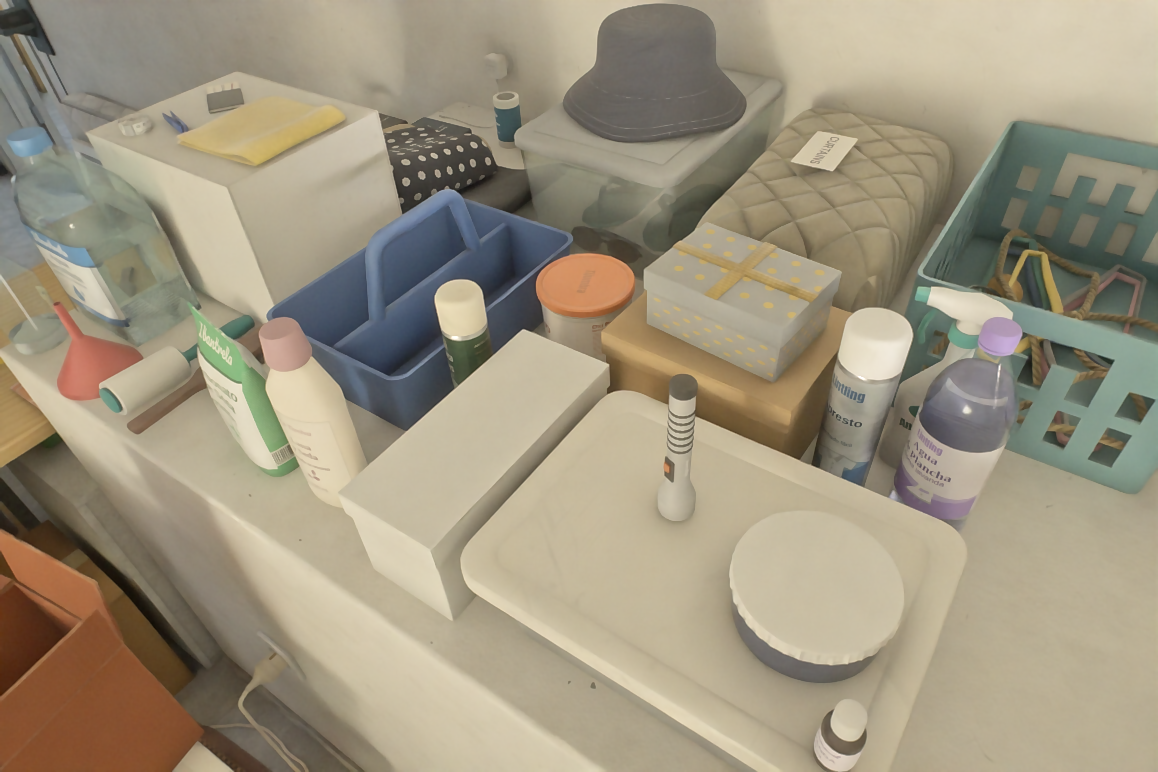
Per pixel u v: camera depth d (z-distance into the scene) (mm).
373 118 1125
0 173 3899
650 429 793
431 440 786
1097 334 772
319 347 951
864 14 1169
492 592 655
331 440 811
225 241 1063
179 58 2366
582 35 1480
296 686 1430
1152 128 1045
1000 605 766
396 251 1160
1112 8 994
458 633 771
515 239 1182
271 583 993
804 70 1272
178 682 1803
